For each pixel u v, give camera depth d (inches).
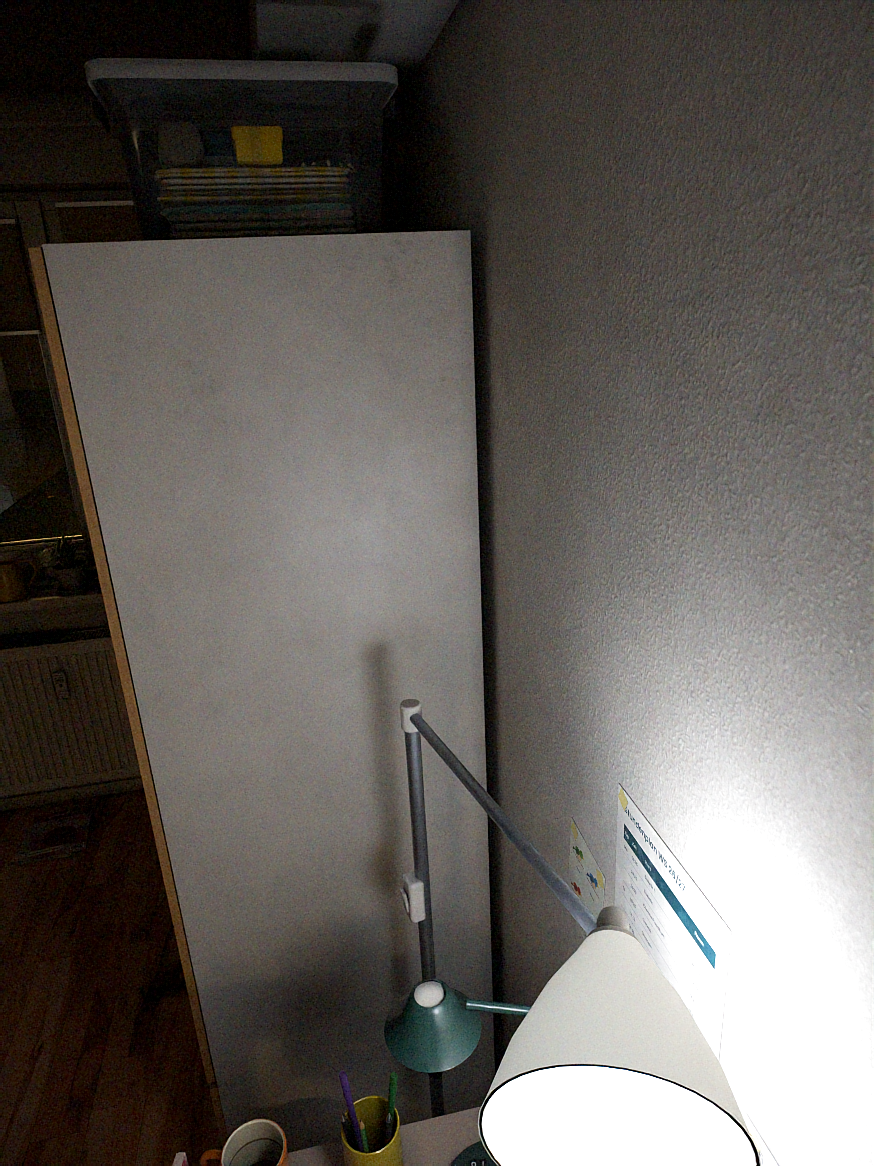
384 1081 60.84
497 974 61.36
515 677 45.41
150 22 71.82
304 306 40.53
